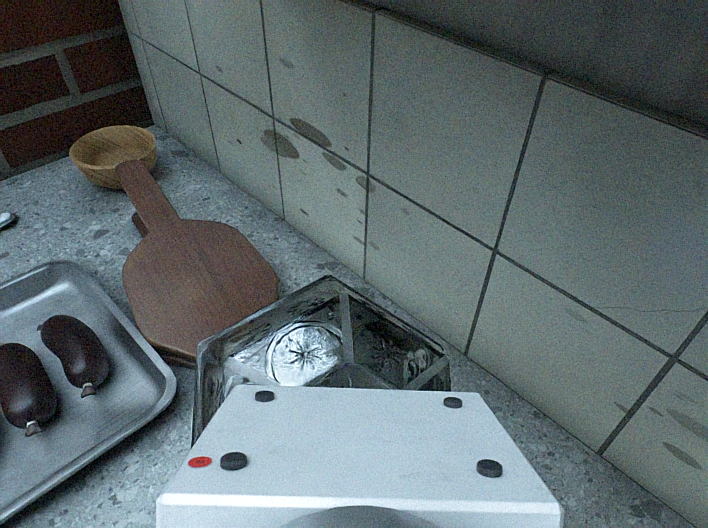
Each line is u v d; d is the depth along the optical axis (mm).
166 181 728
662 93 288
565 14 304
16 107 688
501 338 473
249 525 104
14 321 539
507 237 406
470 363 523
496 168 380
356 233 563
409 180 456
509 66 331
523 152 356
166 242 548
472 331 500
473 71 353
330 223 592
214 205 693
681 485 404
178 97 721
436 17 369
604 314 375
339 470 117
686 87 278
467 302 483
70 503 413
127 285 511
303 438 132
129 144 735
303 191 600
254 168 661
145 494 420
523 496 109
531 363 460
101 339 526
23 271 594
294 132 552
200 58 620
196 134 739
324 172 548
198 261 541
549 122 331
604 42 296
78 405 472
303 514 104
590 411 436
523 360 466
